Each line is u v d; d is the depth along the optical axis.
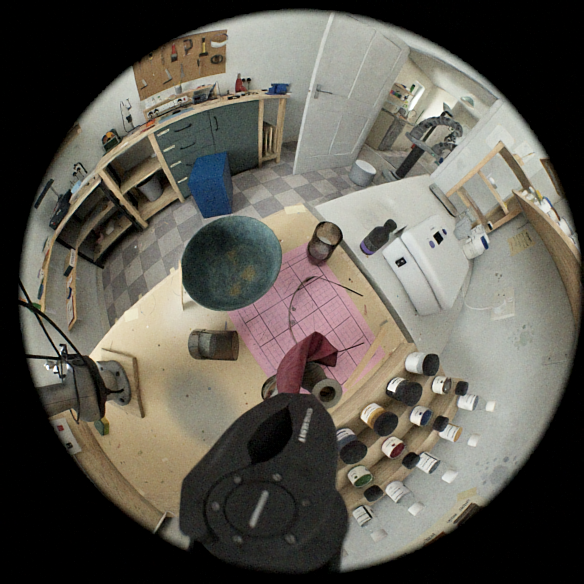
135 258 1.029
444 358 0.324
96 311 0.691
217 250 0.254
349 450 0.148
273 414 0.084
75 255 0.416
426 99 1.190
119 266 0.967
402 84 0.908
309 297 0.303
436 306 0.278
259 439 0.067
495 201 0.605
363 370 0.283
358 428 0.212
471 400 0.131
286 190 1.488
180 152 0.783
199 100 0.531
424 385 0.207
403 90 1.034
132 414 0.155
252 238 0.259
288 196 1.468
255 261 0.276
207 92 0.578
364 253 0.353
